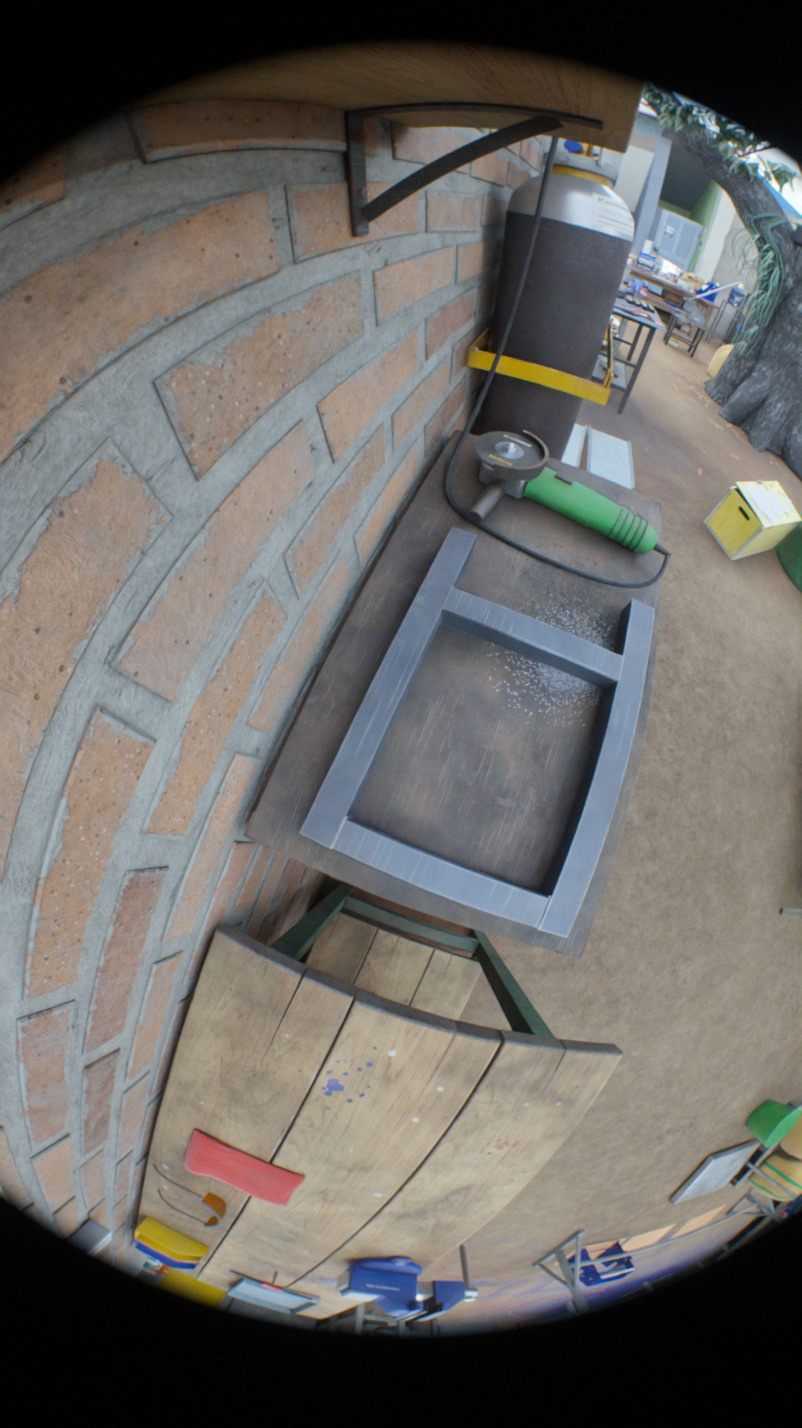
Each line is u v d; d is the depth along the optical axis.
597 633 0.505
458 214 0.244
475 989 1.080
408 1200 0.228
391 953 0.967
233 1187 0.212
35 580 0.119
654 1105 0.785
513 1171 0.254
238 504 0.243
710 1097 0.734
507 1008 0.600
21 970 0.122
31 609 0.122
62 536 0.125
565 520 0.576
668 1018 0.968
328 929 0.990
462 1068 0.344
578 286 0.366
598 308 0.404
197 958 0.396
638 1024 0.976
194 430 0.172
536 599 0.523
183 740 0.283
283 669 0.423
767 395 1.884
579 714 0.467
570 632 0.504
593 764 0.419
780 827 1.212
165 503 0.184
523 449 0.539
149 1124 0.257
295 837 0.419
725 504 1.586
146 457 0.154
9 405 0.066
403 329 0.329
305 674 0.499
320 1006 0.378
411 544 0.555
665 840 1.238
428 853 0.383
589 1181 0.611
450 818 0.427
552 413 0.645
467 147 0.071
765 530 1.440
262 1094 0.318
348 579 0.511
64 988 0.162
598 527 0.541
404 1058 0.352
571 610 0.517
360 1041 0.361
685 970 1.041
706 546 1.735
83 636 0.159
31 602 0.120
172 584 0.214
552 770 0.444
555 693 0.476
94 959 0.202
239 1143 0.269
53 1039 0.131
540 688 0.478
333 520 0.398
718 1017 0.927
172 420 0.155
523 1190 0.636
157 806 0.267
